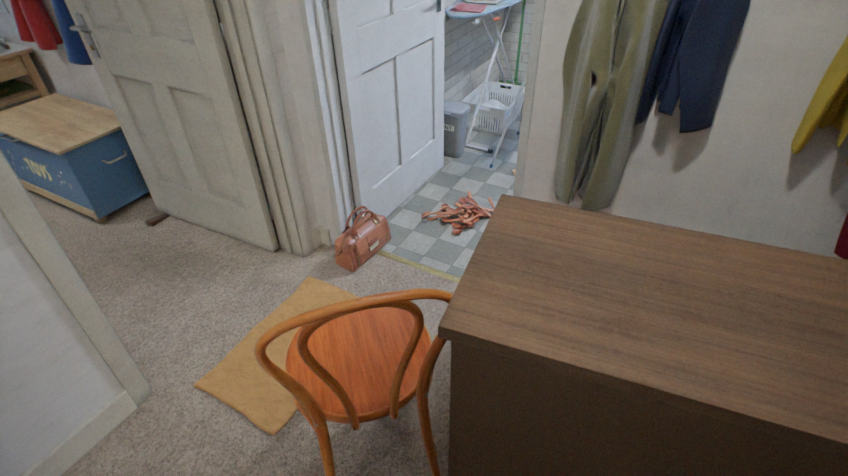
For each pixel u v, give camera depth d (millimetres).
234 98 1882
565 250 836
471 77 3536
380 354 1304
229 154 2072
